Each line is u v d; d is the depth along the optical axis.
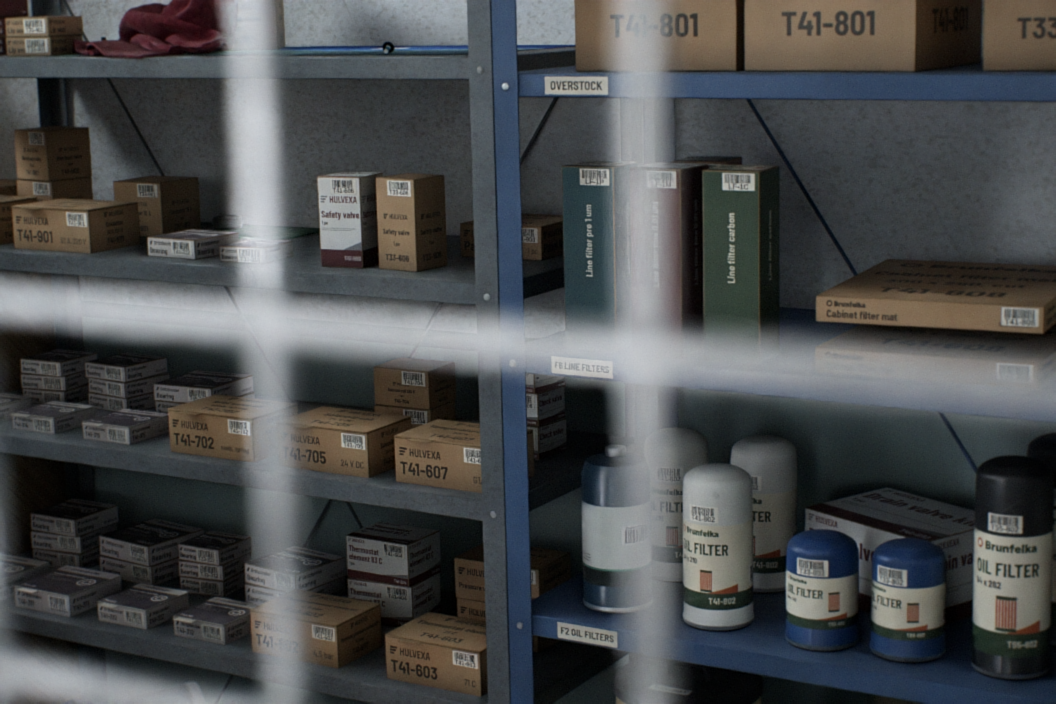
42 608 3.126
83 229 2.939
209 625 2.955
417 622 2.820
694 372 0.192
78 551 3.336
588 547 2.549
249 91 0.219
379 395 2.935
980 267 2.471
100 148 3.424
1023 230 2.591
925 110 2.632
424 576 3.011
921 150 2.645
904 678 2.296
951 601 2.475
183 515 3.476
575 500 3.036
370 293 2.642
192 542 3.204
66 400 3.271
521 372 2.498
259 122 0.219
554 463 2.796
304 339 0.217
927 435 2.713
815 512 2.588
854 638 2.401
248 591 3.135
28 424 3.090
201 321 0.224
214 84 3.265
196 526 3.464
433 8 3.013
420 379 2.893
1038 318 2.175
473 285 2.552
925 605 2.326
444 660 2.725
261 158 0.220
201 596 3.187
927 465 2.721
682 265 2.398
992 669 2.281
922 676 2.297
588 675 2.838
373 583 3.012
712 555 2.452
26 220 2.998
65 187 3.240
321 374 3.255
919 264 2.510
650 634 0.204
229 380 3.164
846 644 2.389
